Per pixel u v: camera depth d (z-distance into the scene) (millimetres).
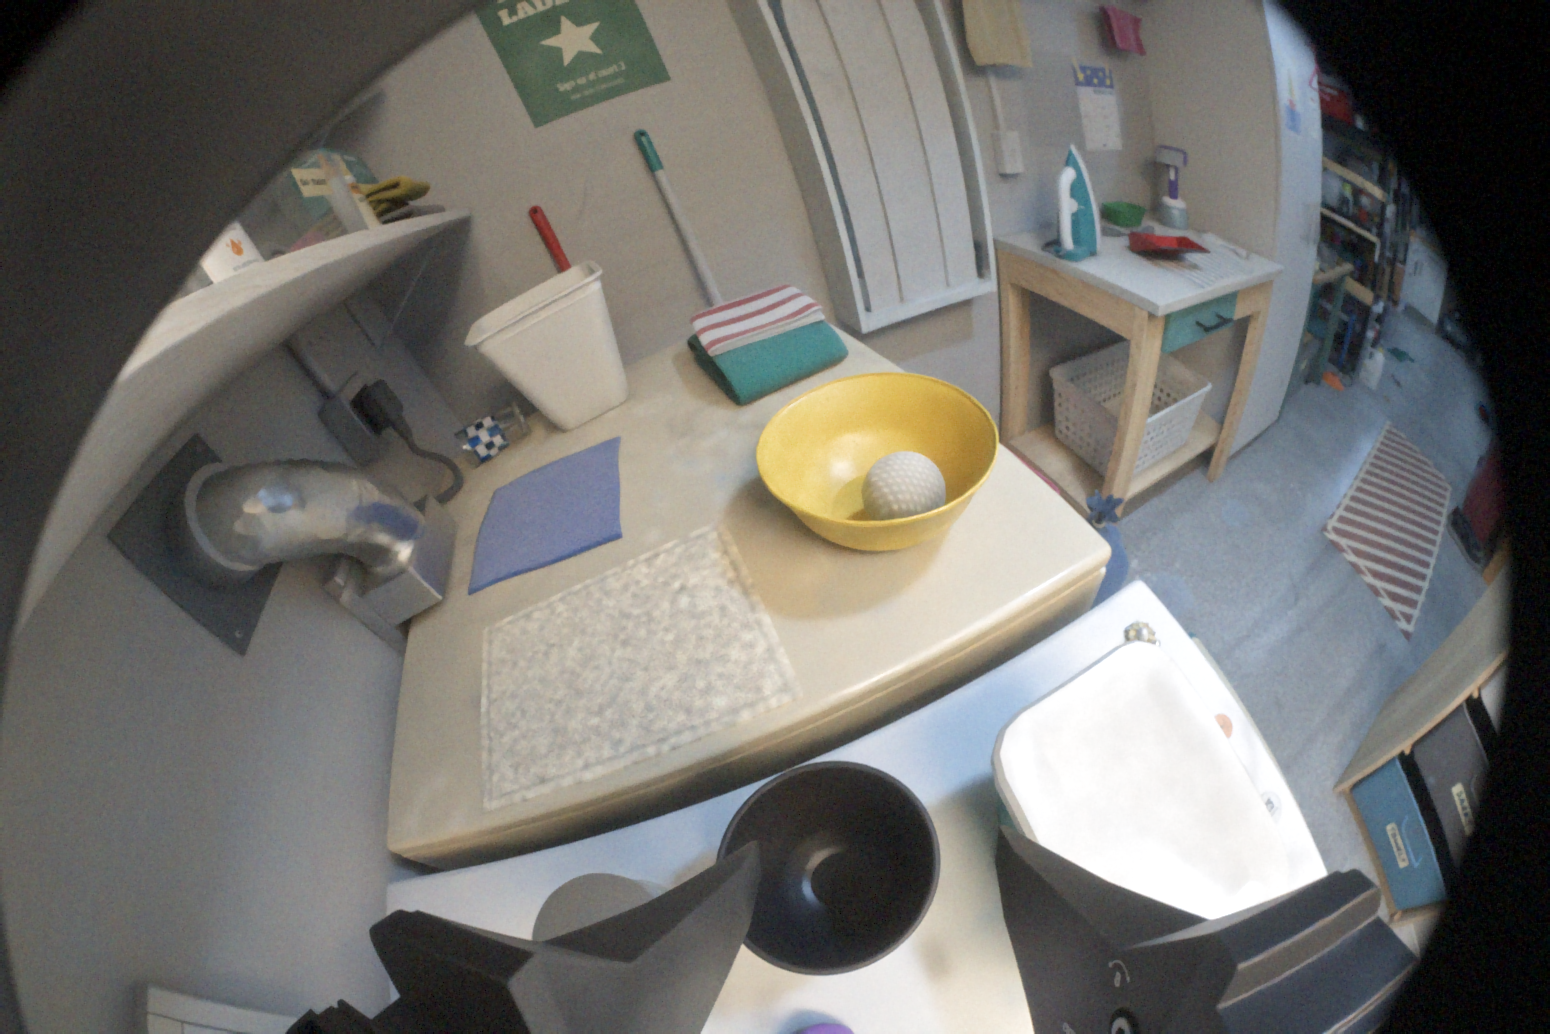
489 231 794
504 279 873
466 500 713
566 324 582
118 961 107
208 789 252
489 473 740
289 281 193
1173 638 233
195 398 261
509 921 296
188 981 147
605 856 309
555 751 375
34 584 117
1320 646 626
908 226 834
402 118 574
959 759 264
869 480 353
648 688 382
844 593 374
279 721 355
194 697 273
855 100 621
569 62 579
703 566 441
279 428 478
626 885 198
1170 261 645
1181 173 647
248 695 331
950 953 195
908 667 320
